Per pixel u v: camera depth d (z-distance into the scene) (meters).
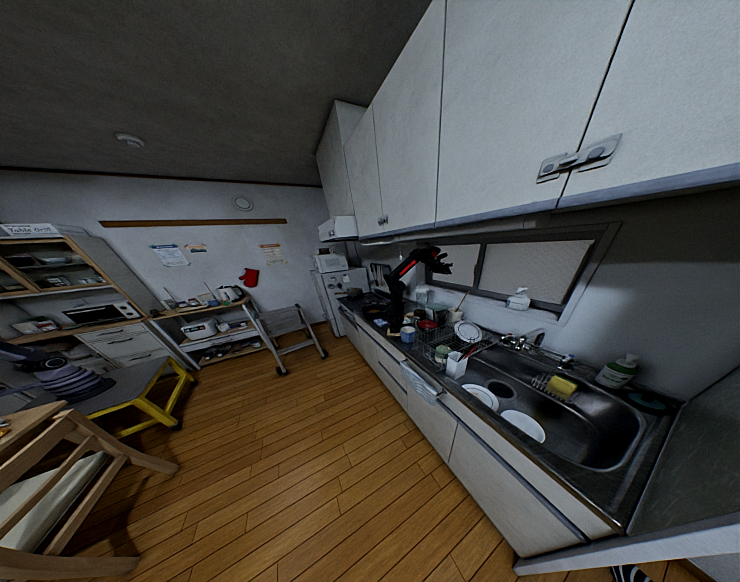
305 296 2.506
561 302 0.702
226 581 0.652
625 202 0.437
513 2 0.299
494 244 0.862
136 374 1.271
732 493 0.209
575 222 0.546
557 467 0.387
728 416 0.313
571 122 0.291
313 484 0.902
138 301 1.586
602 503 0.332
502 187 0.403
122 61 0.632
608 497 0.339
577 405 0.630
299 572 0.658
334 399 1.397
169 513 0.840
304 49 0.641
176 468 1.004
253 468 0.990
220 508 0.843
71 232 1.319
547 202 0.347
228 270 1.981
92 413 0.972
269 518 0.799
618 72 0.243
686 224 0.401
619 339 0.553
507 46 0.322
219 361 2.032
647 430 0.443
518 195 0.384
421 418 0.952
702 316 0.423
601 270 0.535
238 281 2.067
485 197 0.441
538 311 0.766
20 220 1.297
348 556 0.684
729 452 0.255
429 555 0.672
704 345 0.434
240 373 1.796
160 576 0.674
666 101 0.224
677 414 0.468
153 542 0.757
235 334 1.921
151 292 1.773
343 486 0.885
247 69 0.694
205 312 2.048
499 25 0.321
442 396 0.673
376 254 1.771
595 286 0.557
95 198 1.401
